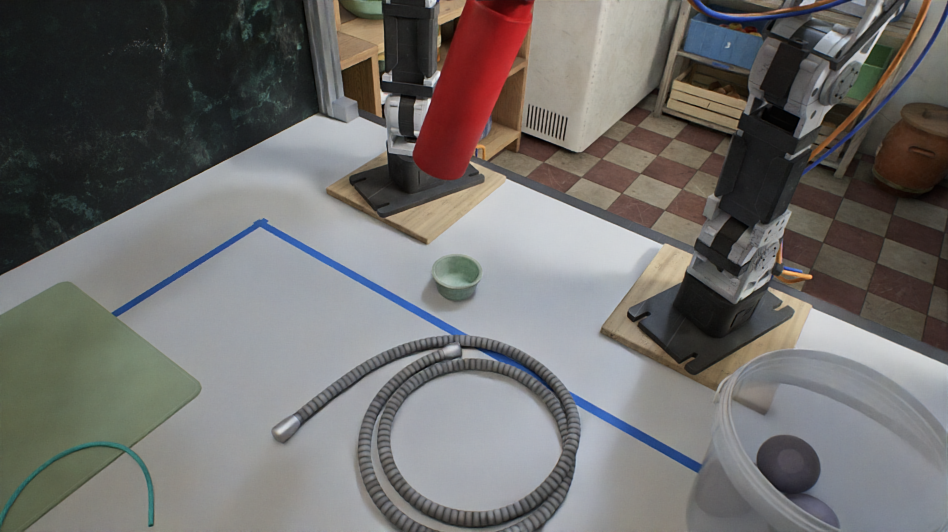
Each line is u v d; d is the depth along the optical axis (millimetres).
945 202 2667
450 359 786
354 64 1706
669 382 780
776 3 2553
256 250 943
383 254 946
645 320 826
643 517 646
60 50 823
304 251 945
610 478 678
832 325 864
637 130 3046
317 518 634
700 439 719
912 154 2524
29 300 844
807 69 538
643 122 3109
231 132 1111
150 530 619
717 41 2785
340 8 1956
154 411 718
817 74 537
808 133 596
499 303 875
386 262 932
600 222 1024
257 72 1102
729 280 779
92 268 901
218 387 751
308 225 993
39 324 812
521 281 911
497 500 655
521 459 692
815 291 2214
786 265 2317
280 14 1089
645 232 1013
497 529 632
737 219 713
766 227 668
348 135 1207
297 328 827
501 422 728
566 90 2634
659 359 798
